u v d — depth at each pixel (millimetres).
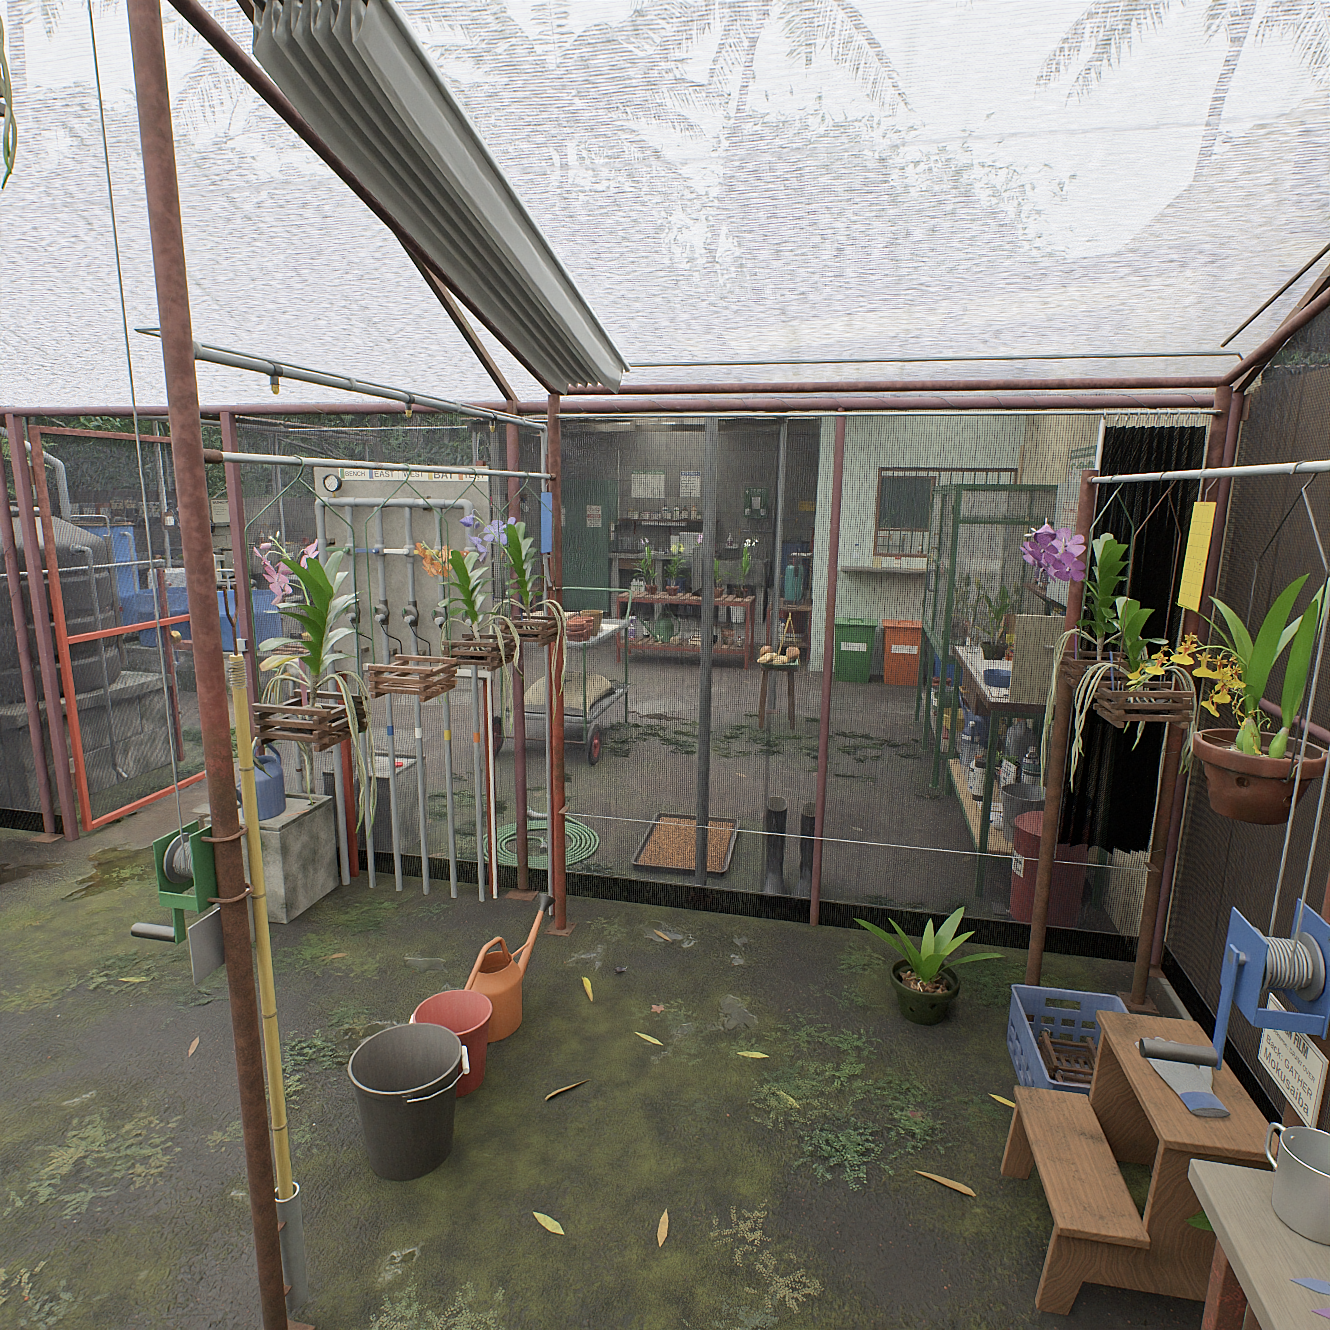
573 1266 1828
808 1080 2417
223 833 1410
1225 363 2535
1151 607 2531
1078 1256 1703
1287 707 1278
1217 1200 971
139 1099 2309
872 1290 1781
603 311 2601
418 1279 1794
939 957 2579
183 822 4213
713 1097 2345
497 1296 1758
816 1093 2364
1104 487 2490
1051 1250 1714
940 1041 2598
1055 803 2527
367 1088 1977
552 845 3270
